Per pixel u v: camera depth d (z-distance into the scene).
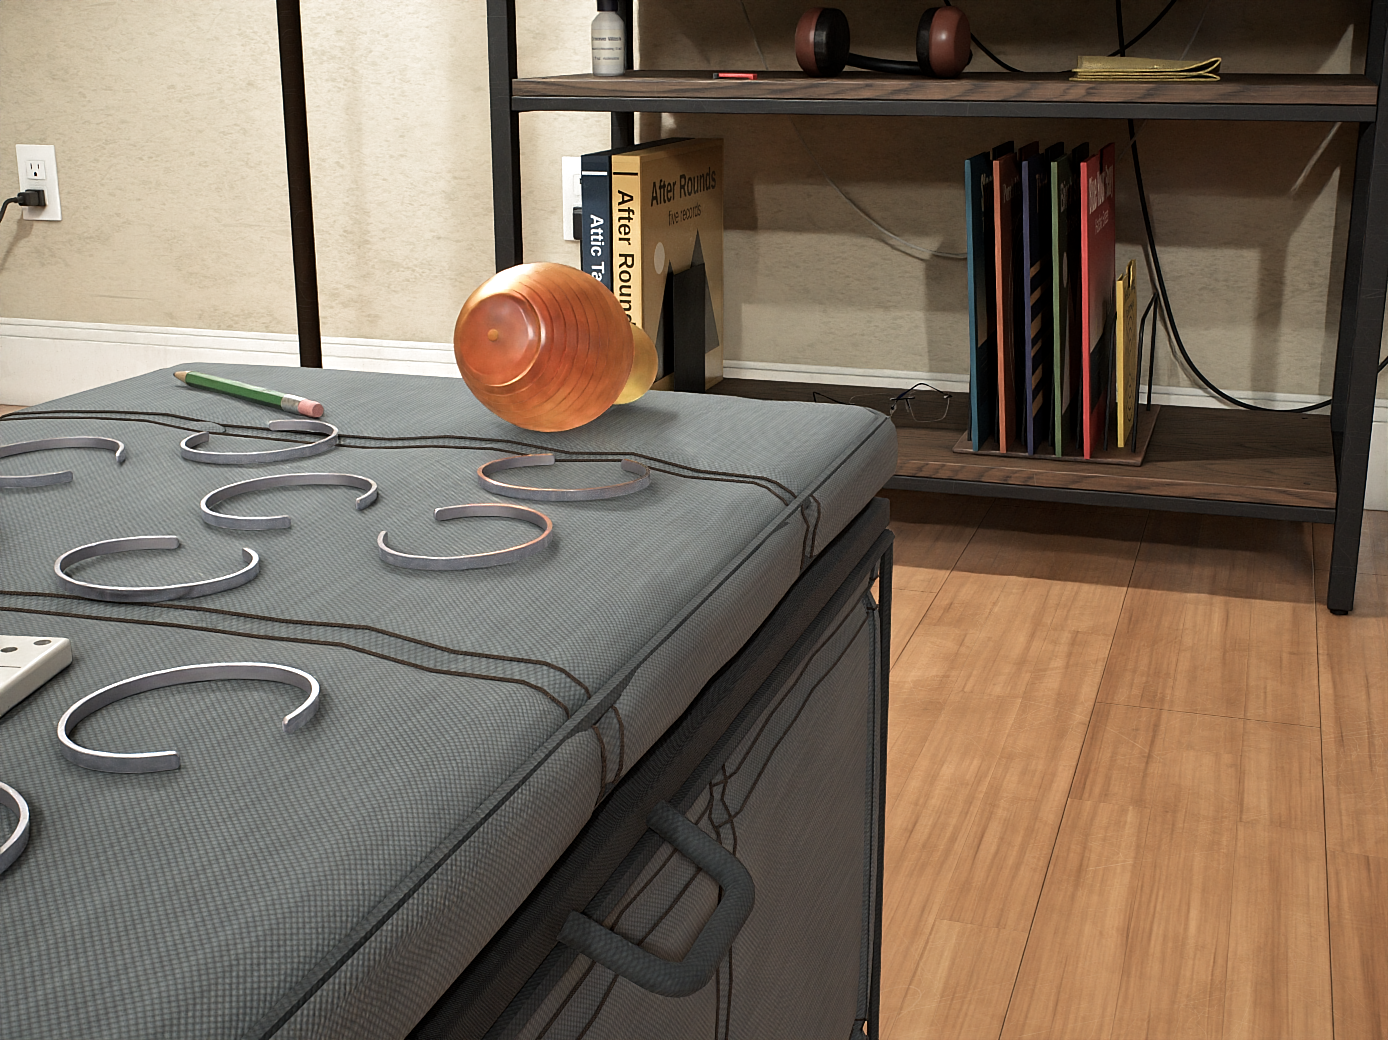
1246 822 1.331
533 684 0.468
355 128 2.487
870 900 0.884
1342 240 2.112
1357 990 1.101
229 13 2.502
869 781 0.866
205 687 0.453
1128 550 2.010
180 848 0.368
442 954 0.378
